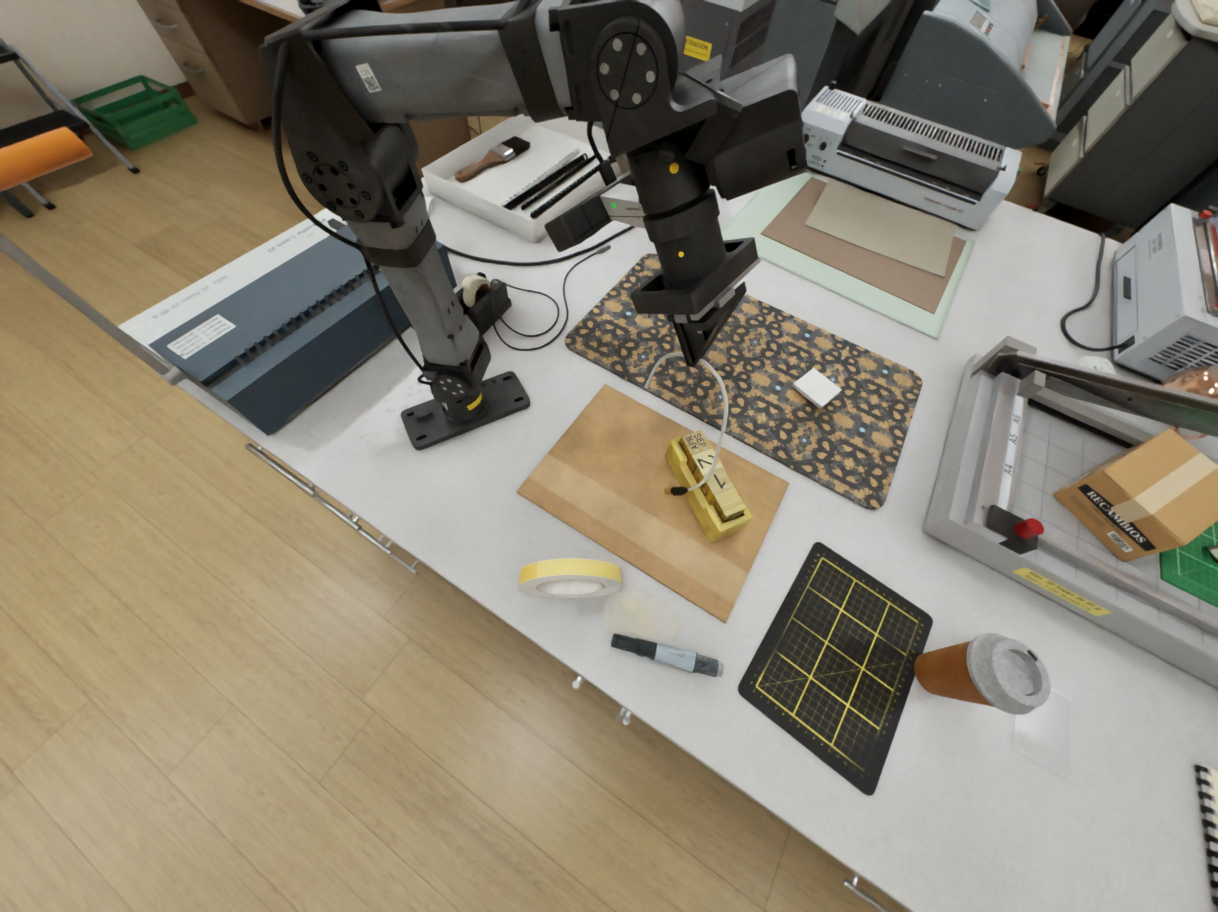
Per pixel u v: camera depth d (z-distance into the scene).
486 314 0.762
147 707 1.205
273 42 0.272
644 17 0.249
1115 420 0.677
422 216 0.426
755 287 0.904
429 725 1.234
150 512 1.469
